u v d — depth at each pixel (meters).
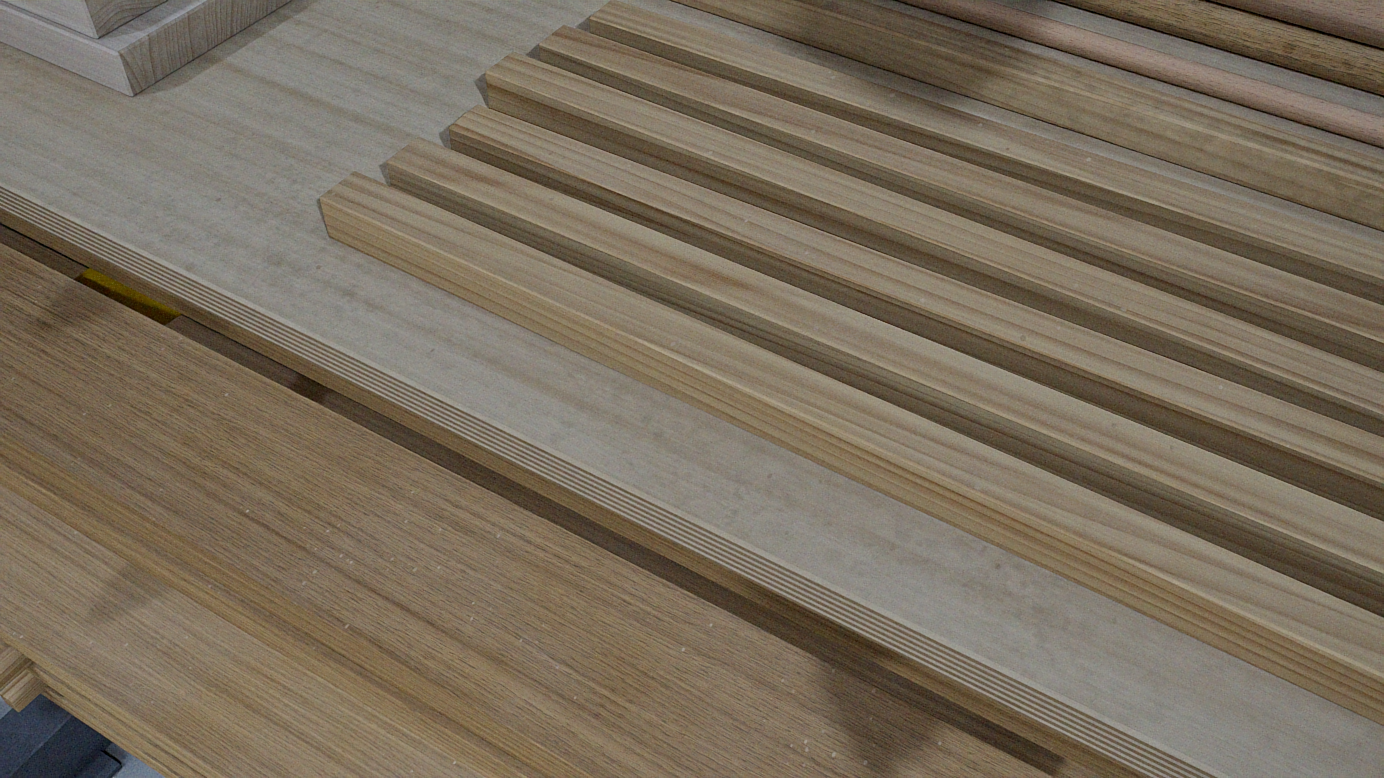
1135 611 0.355
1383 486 0.368
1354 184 0.476
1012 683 0.342
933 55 0.536
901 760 0.708
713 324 0.425
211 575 0.820
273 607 0.795
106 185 0.479
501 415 0.401
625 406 0.405
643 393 0.410
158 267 0.452
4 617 1.156
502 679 0.737
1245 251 0.453
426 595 0.776
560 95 0.497
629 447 0.393
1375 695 0.326
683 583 1.207
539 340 0.426
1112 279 0.427
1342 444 0.376
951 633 0.348
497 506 0.828
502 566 0.794
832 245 0.436
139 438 0.860
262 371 1.390
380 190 0.450
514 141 0.474
